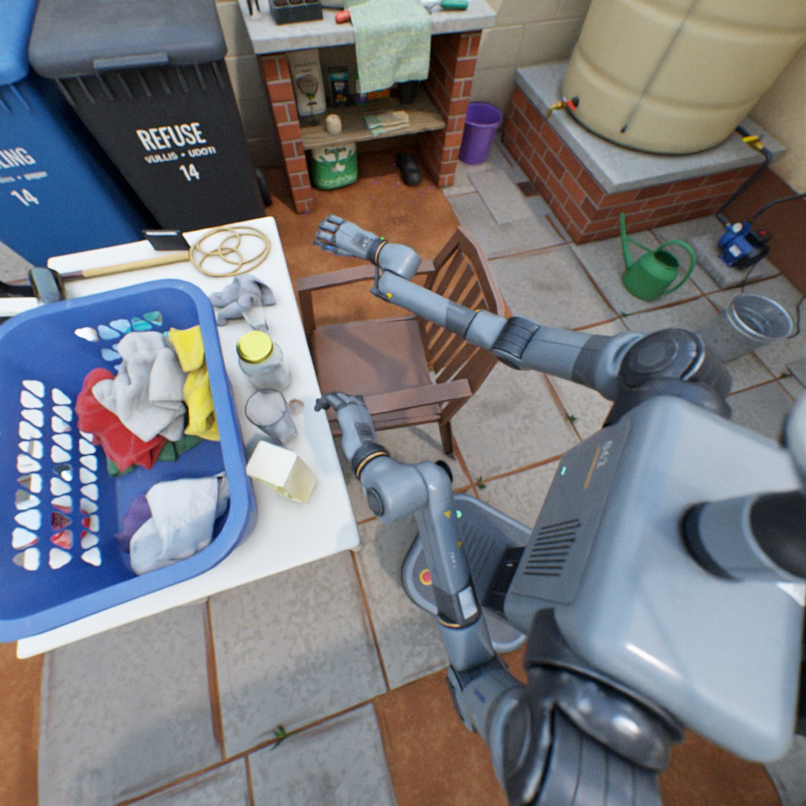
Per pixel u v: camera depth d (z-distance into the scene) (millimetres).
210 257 1128
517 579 475
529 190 2411
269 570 773
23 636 485
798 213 2059
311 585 1402
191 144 1404
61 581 621
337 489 849
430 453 1642
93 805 1125
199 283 1084
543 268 2133
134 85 1201
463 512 1294
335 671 1291
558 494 494
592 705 285
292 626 1343
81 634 713
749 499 268
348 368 1311
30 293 1465
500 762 341
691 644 281
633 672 277
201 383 694
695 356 417
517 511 1550
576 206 2133
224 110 1339
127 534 737
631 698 288
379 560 1450
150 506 725
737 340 1743
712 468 341
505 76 2369
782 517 238
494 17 1625
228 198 1644
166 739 1197
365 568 1436
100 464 805
